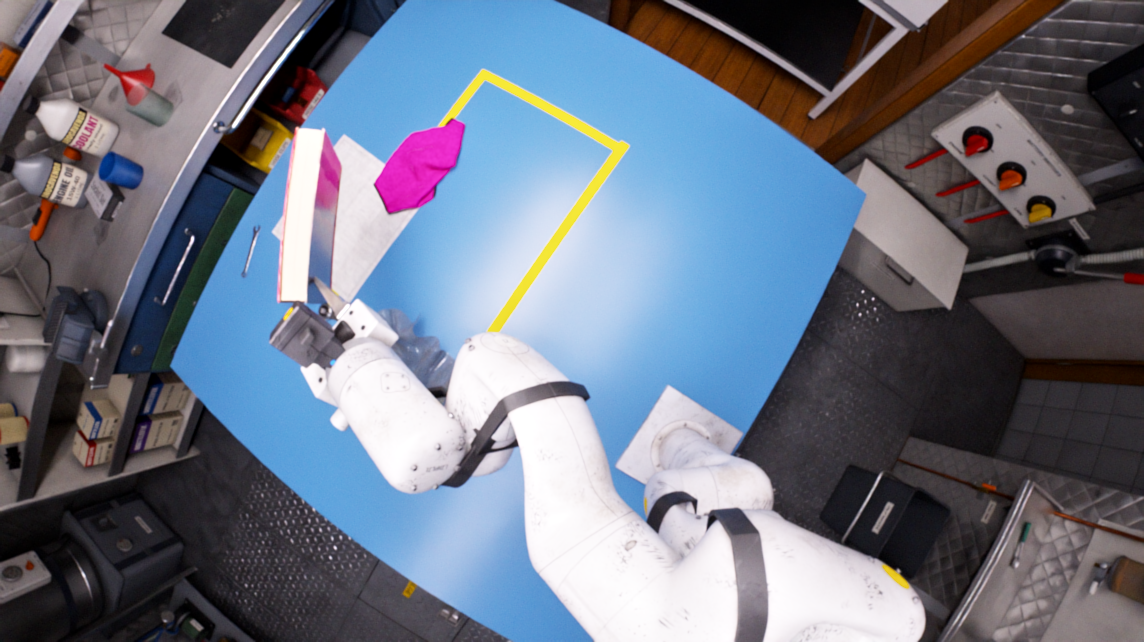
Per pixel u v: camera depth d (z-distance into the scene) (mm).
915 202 1278
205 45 731
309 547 1497
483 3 874
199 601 1357
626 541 251
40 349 700
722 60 1646
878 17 1681
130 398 1028
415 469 289
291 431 803
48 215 689
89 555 1049
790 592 175
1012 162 822
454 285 825
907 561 1145
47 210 681
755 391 810
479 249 830
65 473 863
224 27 734
